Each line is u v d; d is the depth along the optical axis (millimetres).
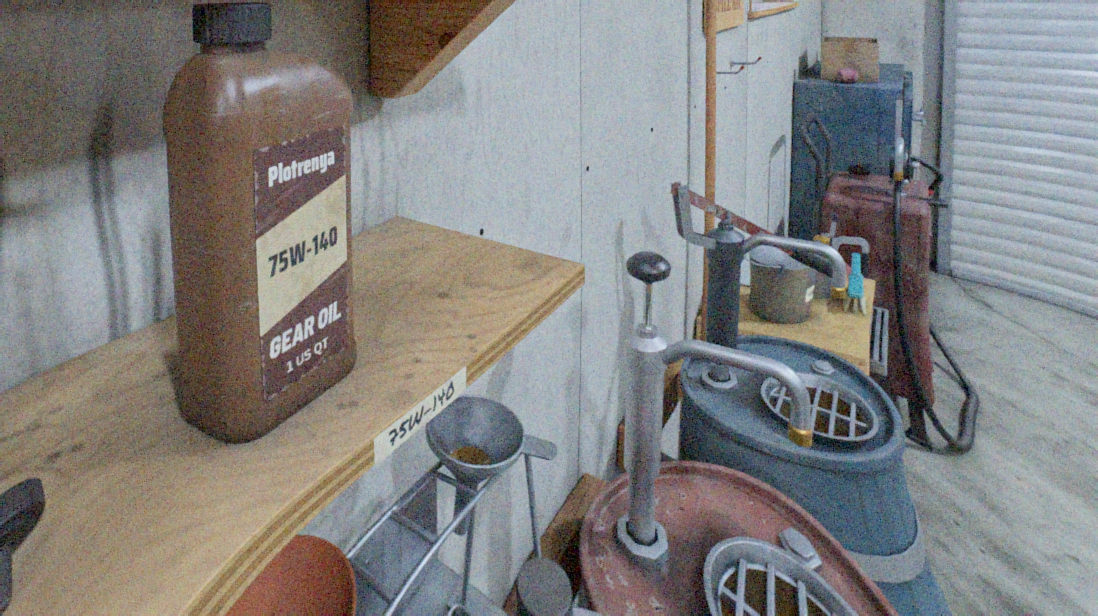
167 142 338
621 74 1178
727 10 1749
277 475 306
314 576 451
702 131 1624
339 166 382
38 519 283
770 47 2361
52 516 293
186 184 330
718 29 1674
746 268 1866
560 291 514
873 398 1146
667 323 1426
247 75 332
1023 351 2690
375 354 417
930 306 2959
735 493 937
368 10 634
